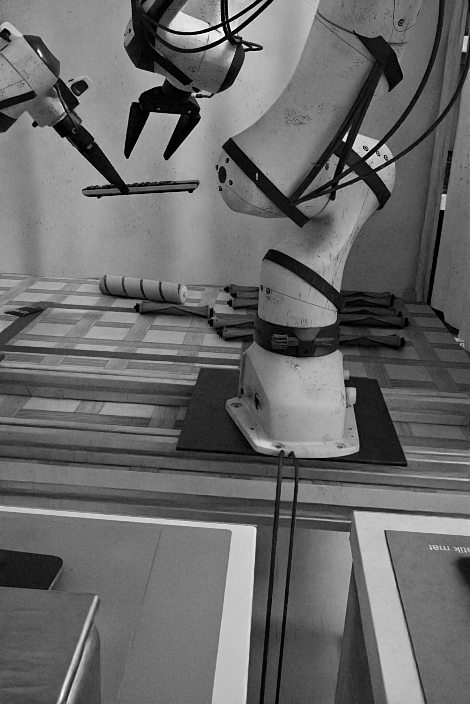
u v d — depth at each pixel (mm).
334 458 881
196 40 1045
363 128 1753
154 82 1744
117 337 1442
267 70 1724
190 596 491
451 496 901
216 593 496
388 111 1730
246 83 1730
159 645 445
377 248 1846
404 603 510
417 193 1788
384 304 1757
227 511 943
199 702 403
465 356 1433
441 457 909
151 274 1911
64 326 1496
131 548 536
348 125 786
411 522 617
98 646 212
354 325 1607
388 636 479
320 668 1268
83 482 929
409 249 1833
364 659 515
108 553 529
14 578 481
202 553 540
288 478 920
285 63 1714
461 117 1636
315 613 1409
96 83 1756
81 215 1864
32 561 501
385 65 759
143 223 1867
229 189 846
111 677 414
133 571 510
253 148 822
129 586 494
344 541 1653
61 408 1095
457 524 617
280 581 1500
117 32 1709
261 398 925
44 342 1390
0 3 1702
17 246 1908
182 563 527
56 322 1520
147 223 1865
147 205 1848
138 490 939
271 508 947
